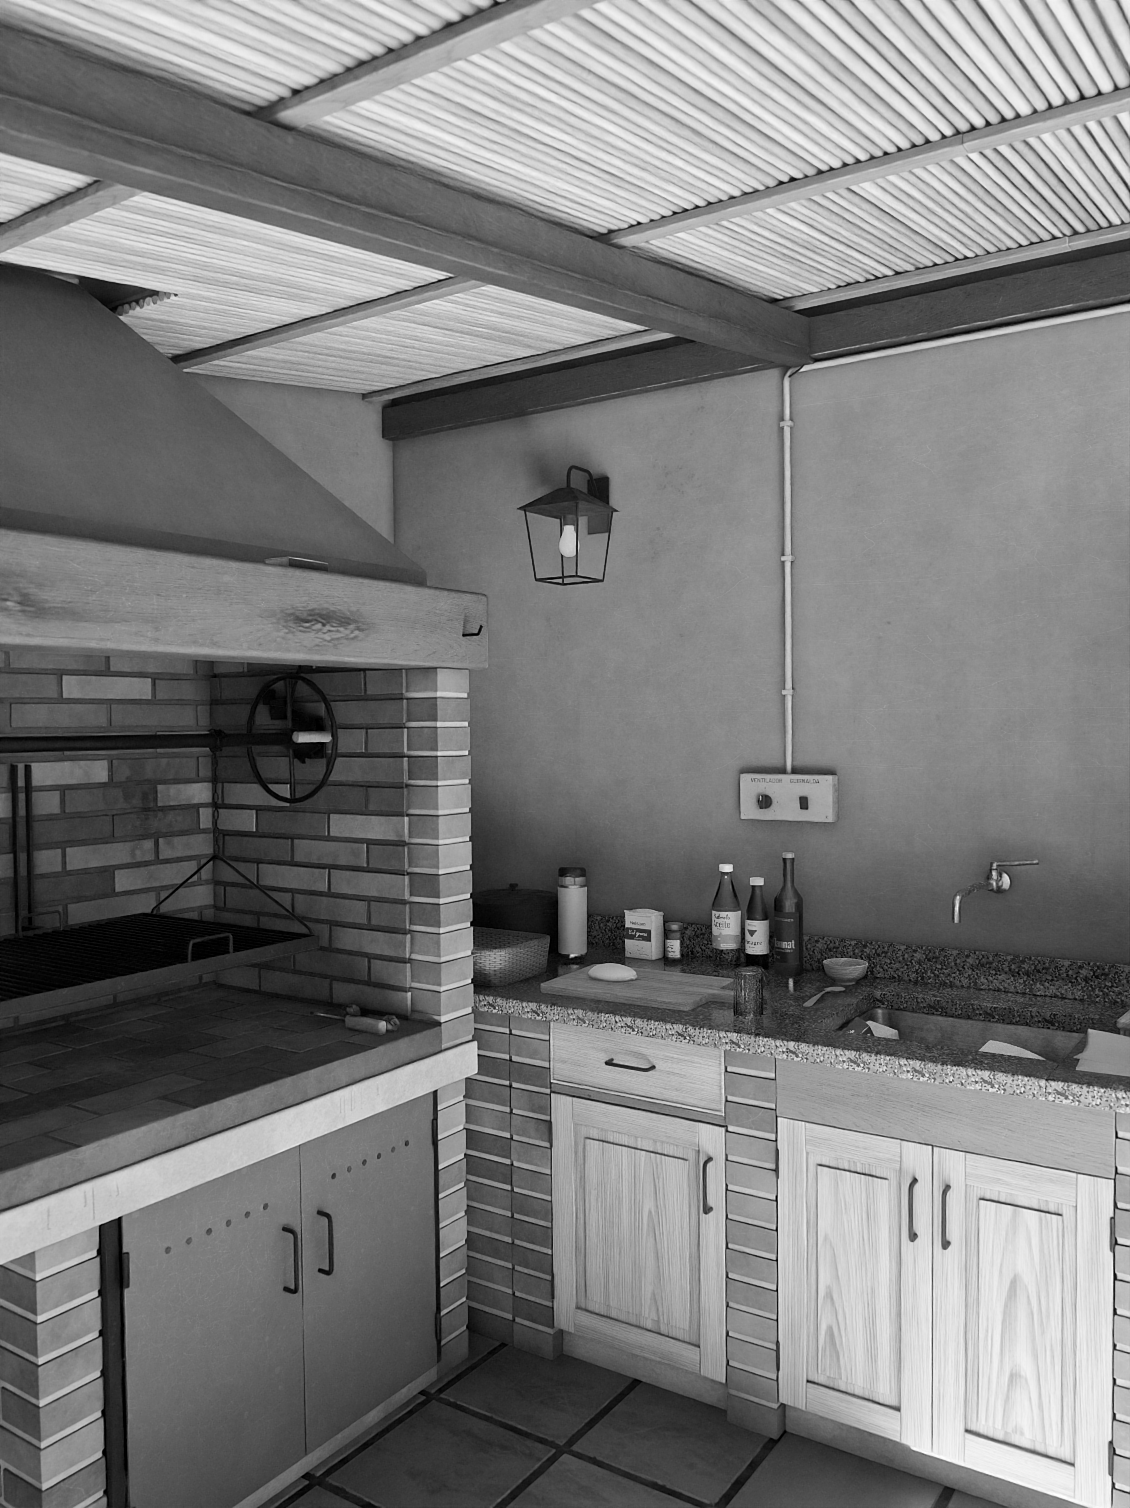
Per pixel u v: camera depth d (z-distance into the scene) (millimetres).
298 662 2408
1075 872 2720
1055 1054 2593
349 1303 2465
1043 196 2340
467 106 1612
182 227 2007
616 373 3312
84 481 2120
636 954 3241
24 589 1816
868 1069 2294
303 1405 2358
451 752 2731
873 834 2987
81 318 2312
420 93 1558
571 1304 2780
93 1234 1989
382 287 2497
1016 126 1827
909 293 2895
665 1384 2688
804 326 2963
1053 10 1470
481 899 3295
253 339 2804
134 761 2908
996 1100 2218
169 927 2653
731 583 3188
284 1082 2304
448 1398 2665
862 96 1694
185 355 2943
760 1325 2506
